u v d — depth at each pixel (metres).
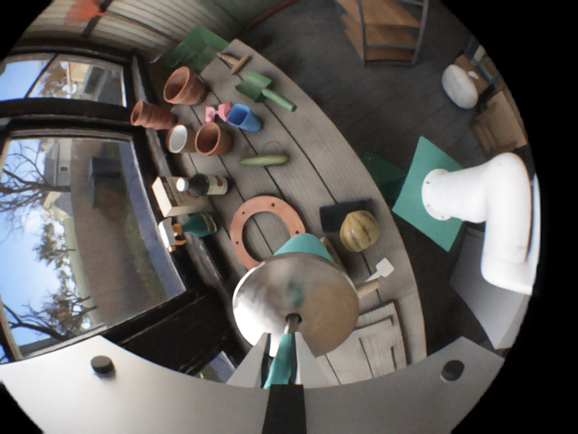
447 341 0.624
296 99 0.439
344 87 0.985
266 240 0.566
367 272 0.404
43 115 0.285
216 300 0.606
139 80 0.812
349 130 1.049
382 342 0.362
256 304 0.128
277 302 0.122
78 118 0.448
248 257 0.574
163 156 0.690
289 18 0.999
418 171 0.289
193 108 0.649
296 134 0.460
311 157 0.450
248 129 0.482
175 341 0.414
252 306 0.129
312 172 0.455
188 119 0.671
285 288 0.119
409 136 0.811
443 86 0.466
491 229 0.066
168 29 0.930
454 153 0.607
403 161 0.877
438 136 0.666
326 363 0.465
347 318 0.105
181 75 0.531
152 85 0.948
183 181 0.443
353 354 0.413
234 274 0.641
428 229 0.289
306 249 0.152
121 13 0.474
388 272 0.370
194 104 0.615
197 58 1.172
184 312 0.496
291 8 0.938
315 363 0.055
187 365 0.394
